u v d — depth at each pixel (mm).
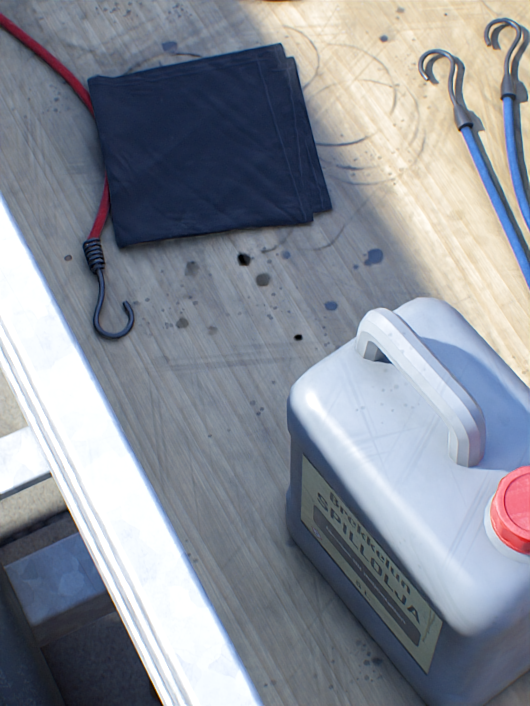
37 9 1322
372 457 897
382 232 1217
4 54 1300
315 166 1243
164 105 1269
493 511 860
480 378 919
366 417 908
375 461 896
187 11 1319
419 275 1199
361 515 916
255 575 1091
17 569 1343
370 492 895
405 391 916
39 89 1284
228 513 1112
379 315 891
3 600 1137
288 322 1182
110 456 783
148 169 1240
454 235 1215
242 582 1089
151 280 1200
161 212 1222
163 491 1121
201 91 1275
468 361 924
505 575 864
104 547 891
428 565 876
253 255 1209
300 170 1240
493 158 1247
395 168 1244
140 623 871
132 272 1203
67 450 786
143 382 1160
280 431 1141
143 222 1216
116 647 1583
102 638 1588
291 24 1311
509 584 862
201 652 736
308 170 1241
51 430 924
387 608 992
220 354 1170
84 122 1268
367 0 1322
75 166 1249
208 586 1088
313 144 1252
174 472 1127
